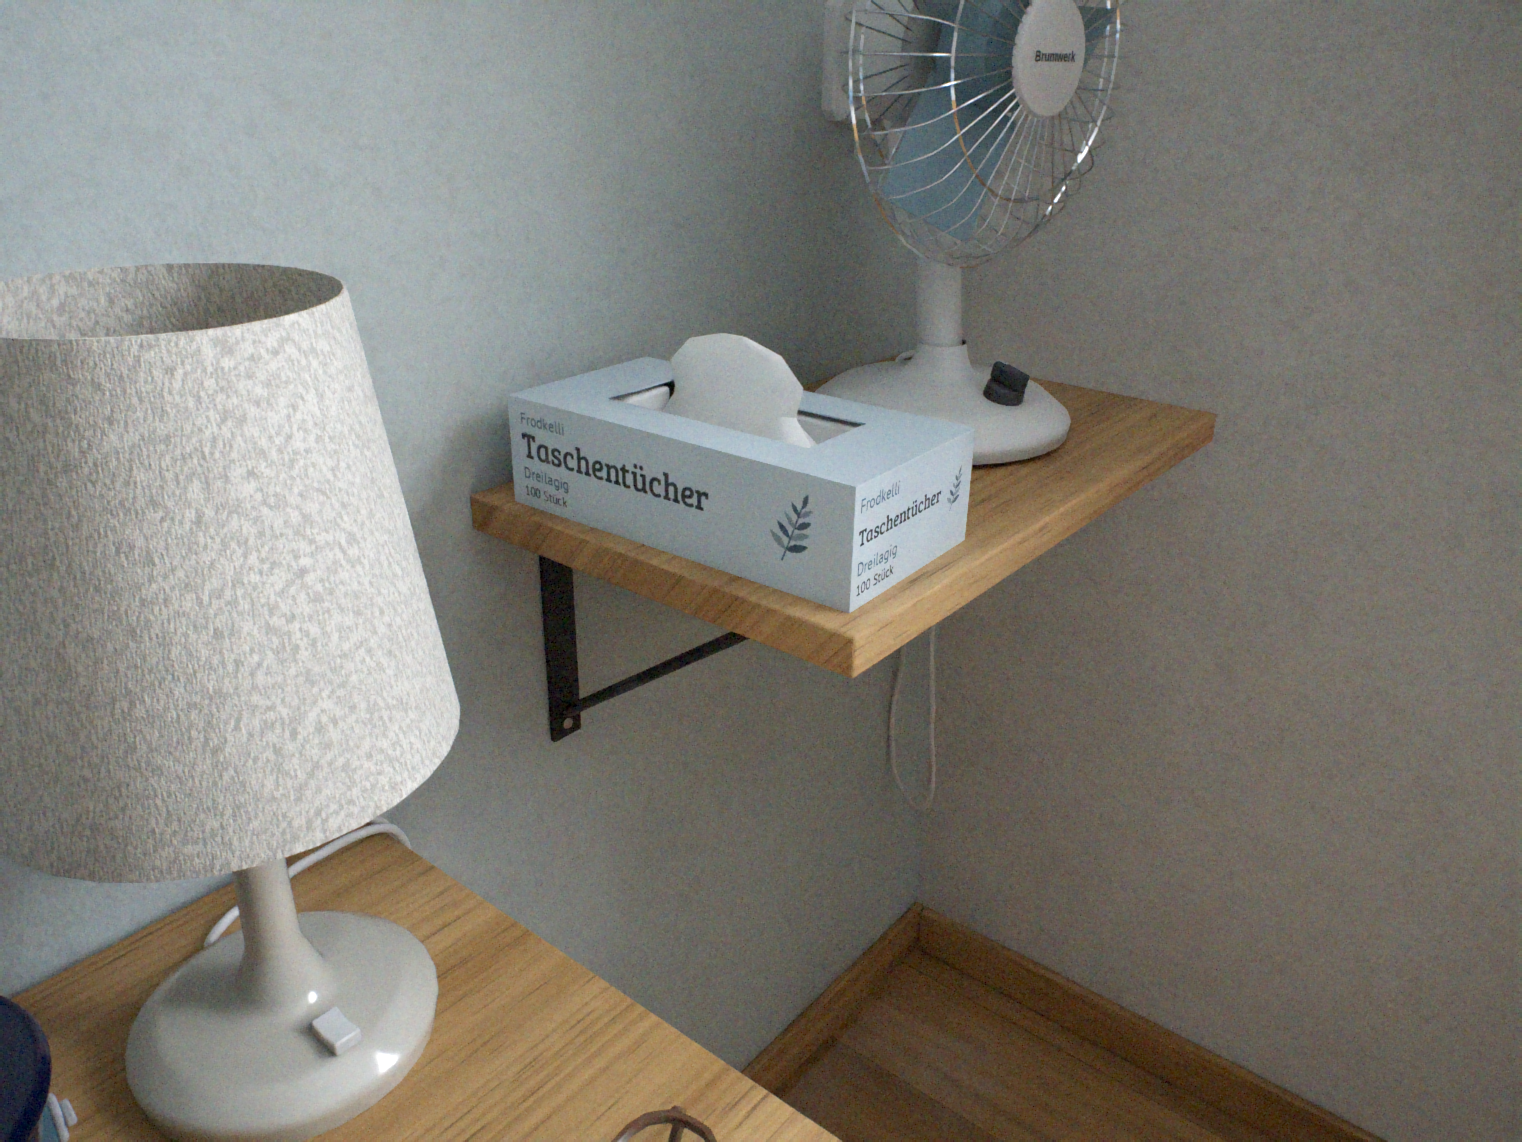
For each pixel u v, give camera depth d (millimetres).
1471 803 921
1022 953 1266
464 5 581
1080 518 686
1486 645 878
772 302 837
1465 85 780
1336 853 1004
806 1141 462
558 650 753
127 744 358
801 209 835
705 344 604
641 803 876
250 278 438
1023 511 656
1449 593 883
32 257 462
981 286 1051
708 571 574
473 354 643
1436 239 818
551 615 739
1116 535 1043
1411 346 848
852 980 1234
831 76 809
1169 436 789
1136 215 944
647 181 710
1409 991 1001
